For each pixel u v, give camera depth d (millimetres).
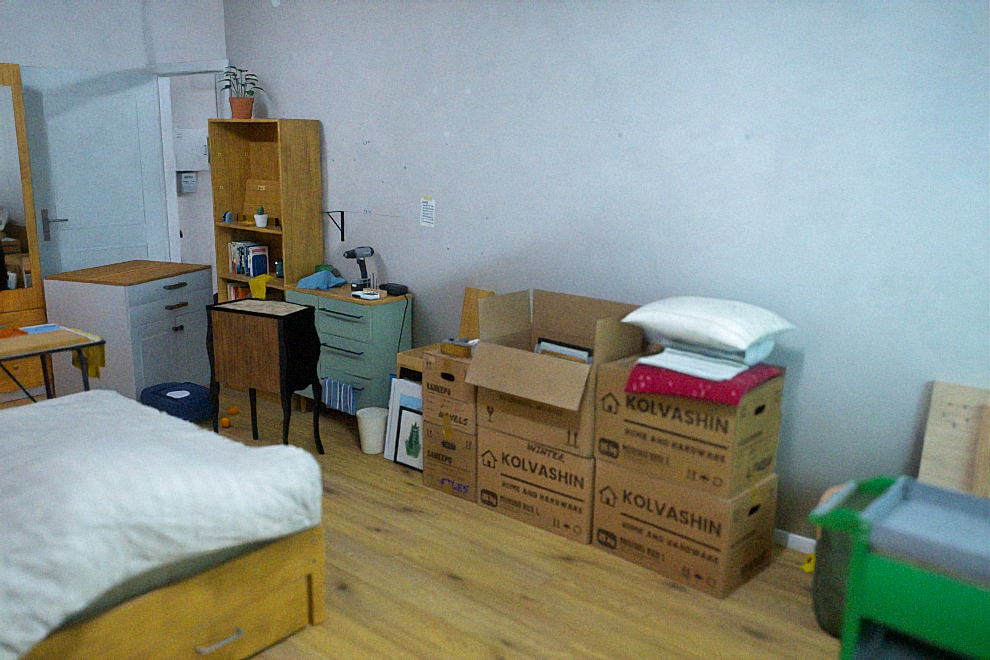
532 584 3233
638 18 3613
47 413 3311
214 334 4301
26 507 2253
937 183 2984
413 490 4065
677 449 3191
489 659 2767
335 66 4870
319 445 4478
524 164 4123
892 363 3179
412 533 3628
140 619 2410
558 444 3540
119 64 6027
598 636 2904
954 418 3040
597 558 3440
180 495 2421
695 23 3455
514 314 3917
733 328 3048
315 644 2832
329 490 4049
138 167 6100
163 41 6398
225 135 5339
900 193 3066
